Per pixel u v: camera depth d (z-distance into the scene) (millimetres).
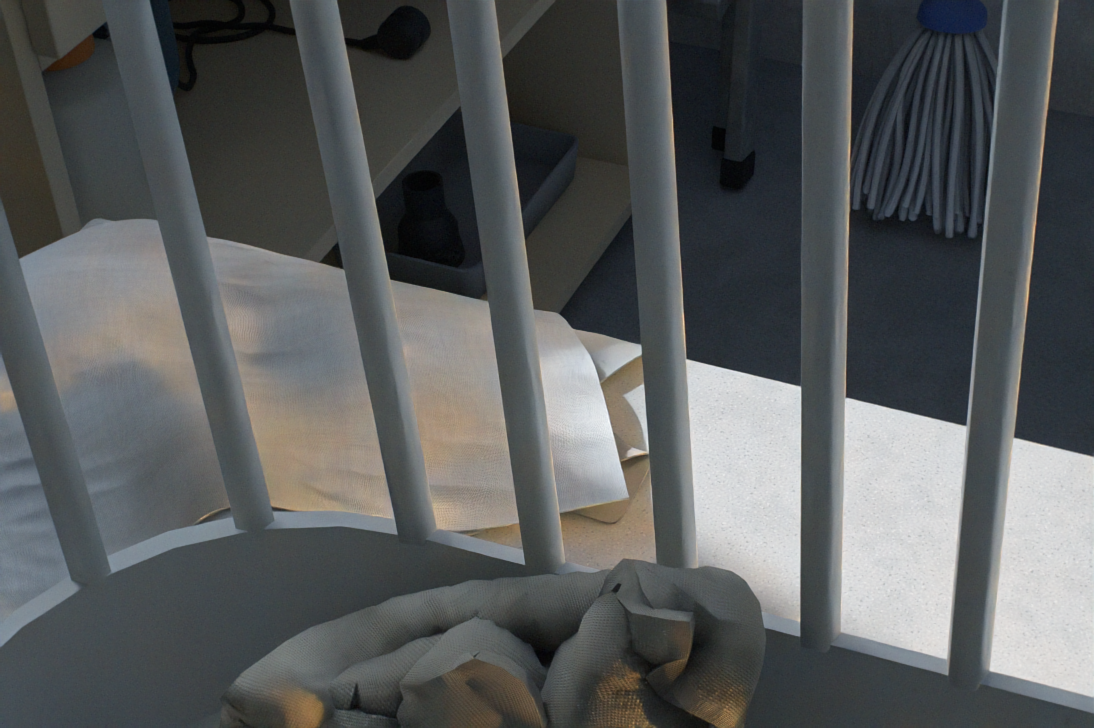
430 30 1667
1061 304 1997
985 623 373
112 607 421
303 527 425
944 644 455
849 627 461
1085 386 1897
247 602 434
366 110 1606
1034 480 496
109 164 1421
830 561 379
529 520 403
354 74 1651
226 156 1564
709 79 2372
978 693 382
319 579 432
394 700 370
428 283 1937
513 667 361
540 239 2020
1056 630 456
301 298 552
